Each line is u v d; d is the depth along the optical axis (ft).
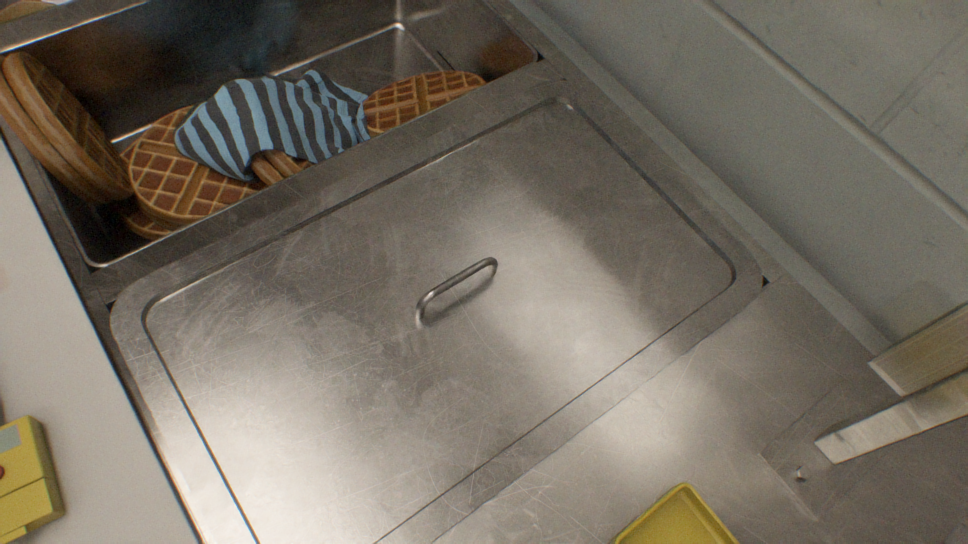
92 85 2.504
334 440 1.668
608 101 2.330
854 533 1.657
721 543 1.603
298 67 3.037
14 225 1.885
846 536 1.652
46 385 1.667
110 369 1.702
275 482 1.606
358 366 1.771
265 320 1.813
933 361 1.329
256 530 1.549
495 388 1.773
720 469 1.710
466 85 2.718
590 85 2.362
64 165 2.045
